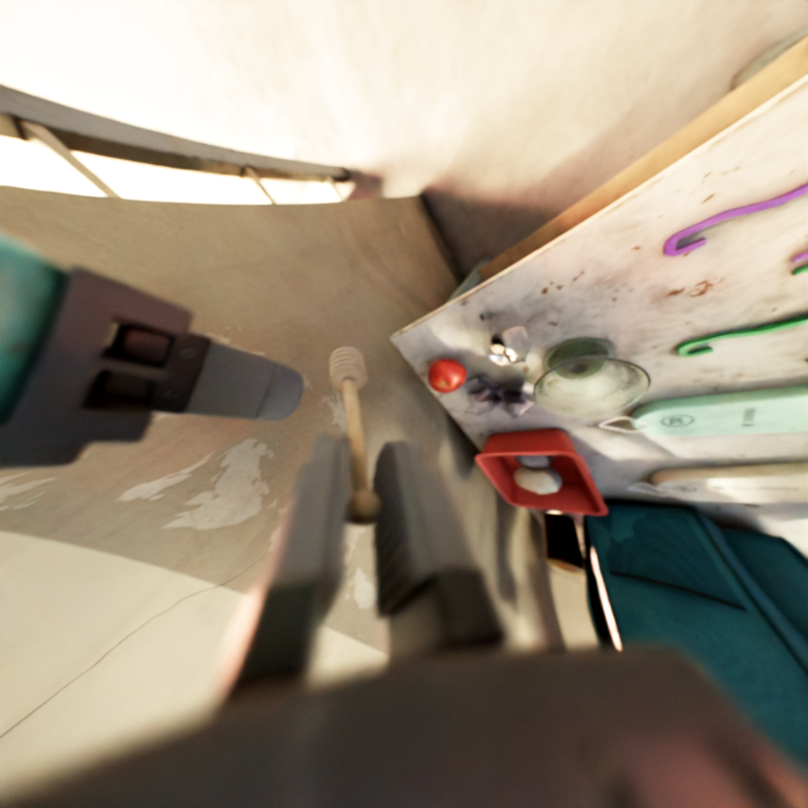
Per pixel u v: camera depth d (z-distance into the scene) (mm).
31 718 167
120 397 94
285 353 318
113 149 432
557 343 324
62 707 172
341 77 750
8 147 404
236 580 228
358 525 74
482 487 613
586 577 457
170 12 822
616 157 675
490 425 481
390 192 856
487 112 692
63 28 953
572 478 508
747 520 441
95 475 190
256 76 818
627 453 418
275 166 640
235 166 564
